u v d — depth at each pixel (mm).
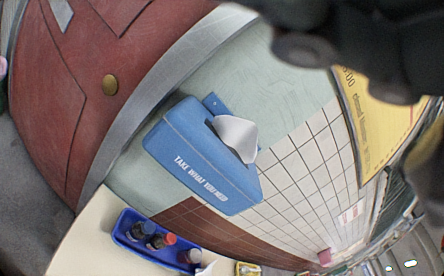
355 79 234
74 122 256
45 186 406
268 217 424
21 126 274
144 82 213
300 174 346
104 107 246
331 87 252
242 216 420
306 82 253
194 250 354
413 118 249
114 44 195
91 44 189
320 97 263
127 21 174
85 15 156
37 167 398
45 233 247
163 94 222
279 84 258
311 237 526
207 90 267
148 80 212
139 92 220
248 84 261
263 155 322
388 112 255
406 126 267
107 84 215
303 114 280
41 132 277
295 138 303
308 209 415
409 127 267
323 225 480
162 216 441
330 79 246
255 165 313
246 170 239
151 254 300
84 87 226
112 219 285
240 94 269
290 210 411
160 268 285
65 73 202
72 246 140
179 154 189
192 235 490
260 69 249
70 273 86
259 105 277
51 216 349
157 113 288
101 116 255
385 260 2265
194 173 201
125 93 235
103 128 267
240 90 266
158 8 174
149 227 263
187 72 208
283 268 780
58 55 179
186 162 194
